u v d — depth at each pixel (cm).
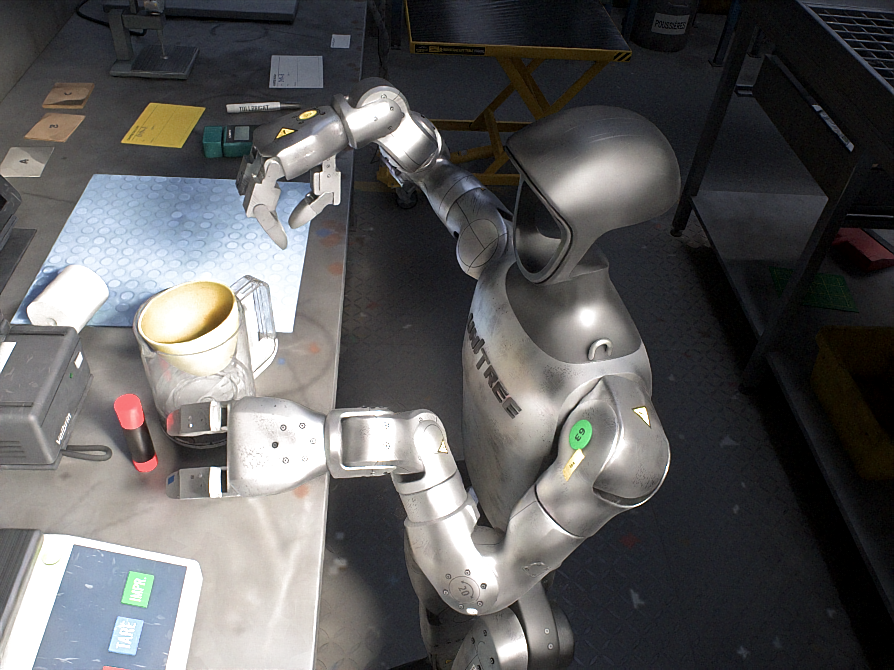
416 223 272.5
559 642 92.5
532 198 66.7
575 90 253.5
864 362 200.8
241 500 79.8
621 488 63.0
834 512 194.3
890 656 166.7
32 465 79.1
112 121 134.1
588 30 251.1
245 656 68.0
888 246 252.5
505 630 91.8
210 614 70.6
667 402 218.1
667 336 238.7
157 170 123.7
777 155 330.7
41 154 124.5
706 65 395.9
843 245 246.7
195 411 66.9
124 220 112.9
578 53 240.4
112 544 67.6
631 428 61.8
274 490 64.0
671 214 289.6
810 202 269.9
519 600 93.0
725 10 452.1
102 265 105.1
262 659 67.9
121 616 63.5
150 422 86.3
